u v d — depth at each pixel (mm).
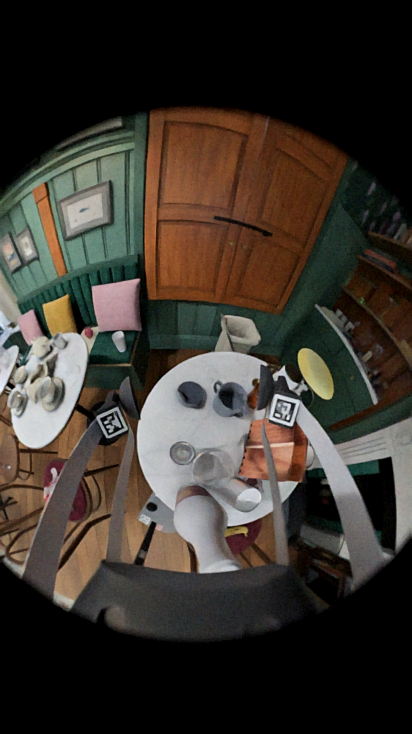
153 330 1243
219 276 793
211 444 339
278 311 1024
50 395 281
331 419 697
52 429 263
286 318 1119
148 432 336
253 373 477
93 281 622
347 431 542
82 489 343
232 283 838
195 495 166
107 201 211
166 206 339
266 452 50
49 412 288
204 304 1040
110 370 881
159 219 406
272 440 272
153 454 307
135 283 651
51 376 359
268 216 348
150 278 770
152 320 1142
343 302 697
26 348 979
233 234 508
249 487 194
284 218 326
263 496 255
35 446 203
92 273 573
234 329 1172
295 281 731
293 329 1235
